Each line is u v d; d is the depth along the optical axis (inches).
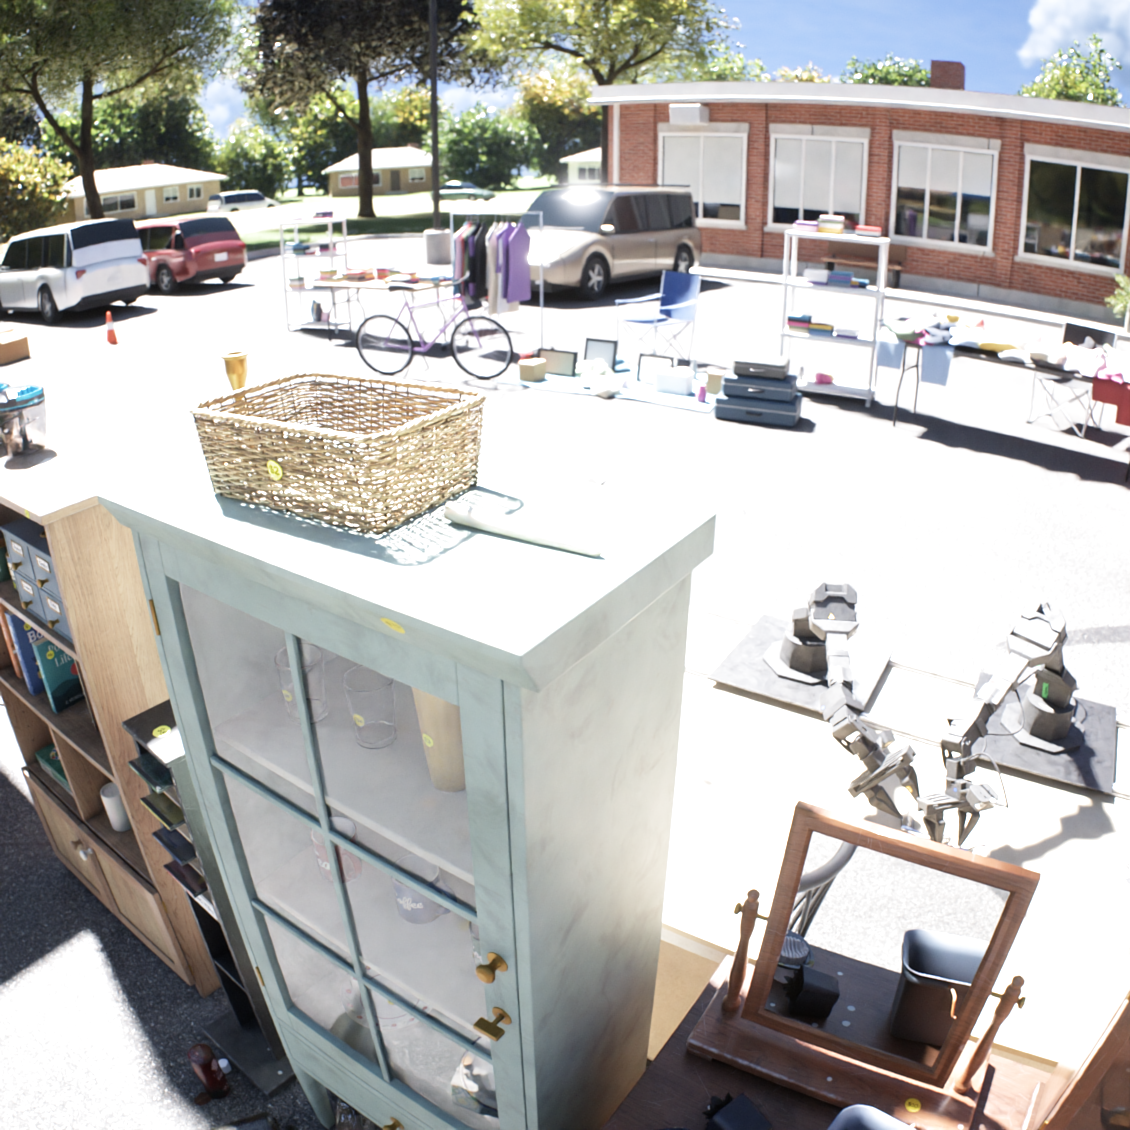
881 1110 37.15
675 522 37.43
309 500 37.10
